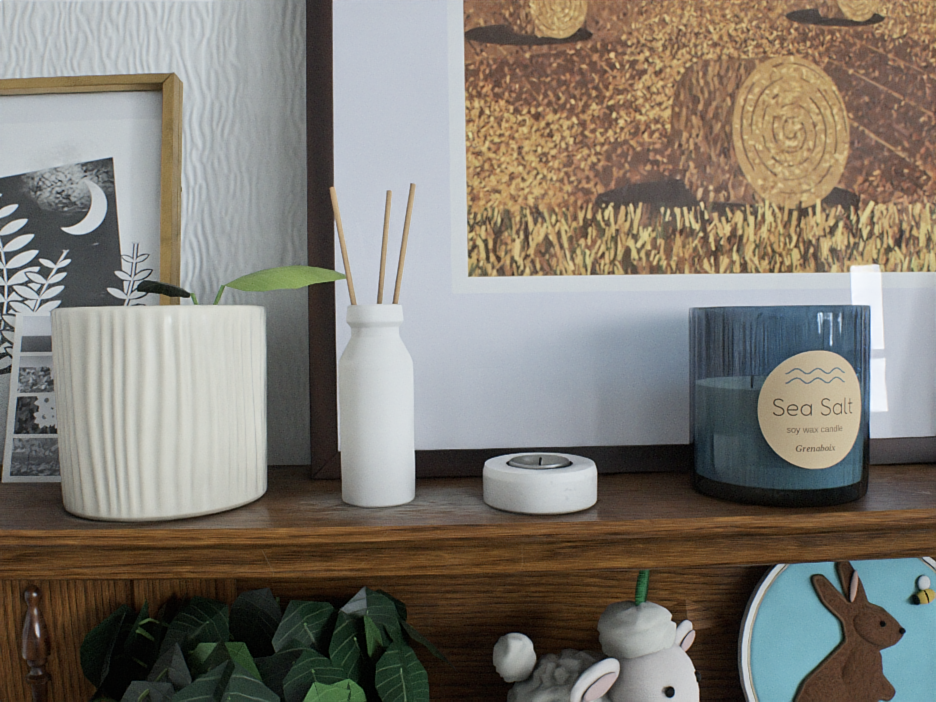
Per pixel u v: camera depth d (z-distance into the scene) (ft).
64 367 1.495
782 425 1.497
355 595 1.837
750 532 1.465
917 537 1.580
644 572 1.853
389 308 1.591
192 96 2.006
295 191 2.023
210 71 2.004
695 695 1.740
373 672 1.721
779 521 1.460
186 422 1.493
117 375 1.454
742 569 2.056
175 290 1.724
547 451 1.863
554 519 1.474
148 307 1.454
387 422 1.574
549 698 1.772
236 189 2.019
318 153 1.856
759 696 1.938
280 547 1.533
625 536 1.458
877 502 1.534
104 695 1.793
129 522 1.483
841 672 1.943
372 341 1.584
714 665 2.065
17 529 1.431
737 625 2.062
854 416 1.511
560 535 1.450
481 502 1.607
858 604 1.978
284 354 2.040
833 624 1.975
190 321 1.488
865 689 1.928
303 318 2.037
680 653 1.774
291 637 1.665
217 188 2.017
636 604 1.828
